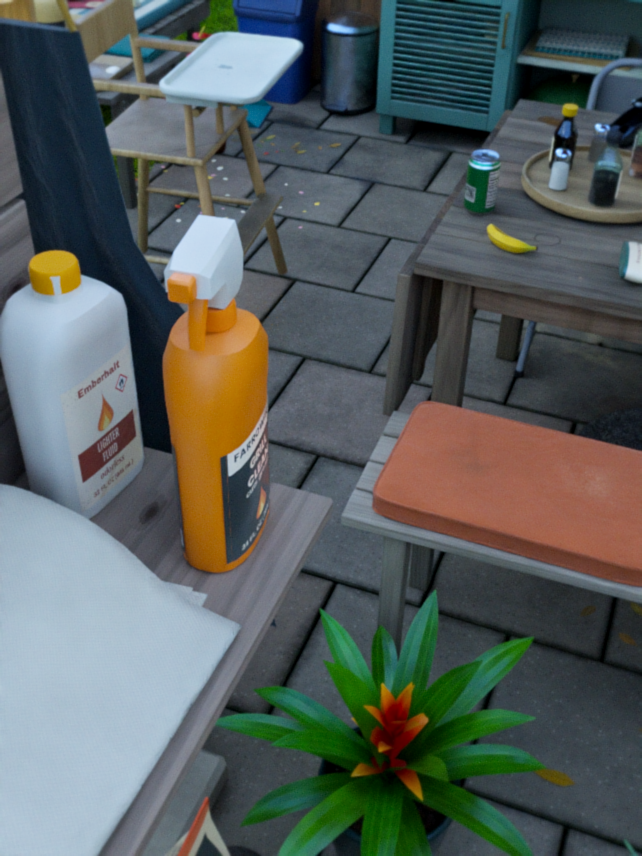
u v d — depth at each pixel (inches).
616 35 156.87
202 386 27.95
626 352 119.14
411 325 82.83
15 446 35.25
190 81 102.51
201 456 29.09
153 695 27.94
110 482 34.27
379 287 129.87
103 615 28.99
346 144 164.77
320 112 175.18
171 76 102.31
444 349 82.26
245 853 66.90
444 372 83.62
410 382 89.24
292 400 110.95
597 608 88.25
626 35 157.03
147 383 36.89
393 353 82.43
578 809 73.27
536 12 160.08
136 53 114.40
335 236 140.30
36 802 24.87
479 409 110.14
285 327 122.25
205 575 32.24
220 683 28.99
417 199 149.63
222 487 29.91
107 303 30.60
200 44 112.04
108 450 33.54
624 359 118.01
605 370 116.22
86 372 31.09
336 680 61.59
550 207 82.23
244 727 63.41
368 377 114.50
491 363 116.99
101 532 30.43
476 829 58.57
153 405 37.51
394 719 62.09
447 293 79.03
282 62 107.24
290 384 113.25
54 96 30.86
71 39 29.58
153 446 38.62
